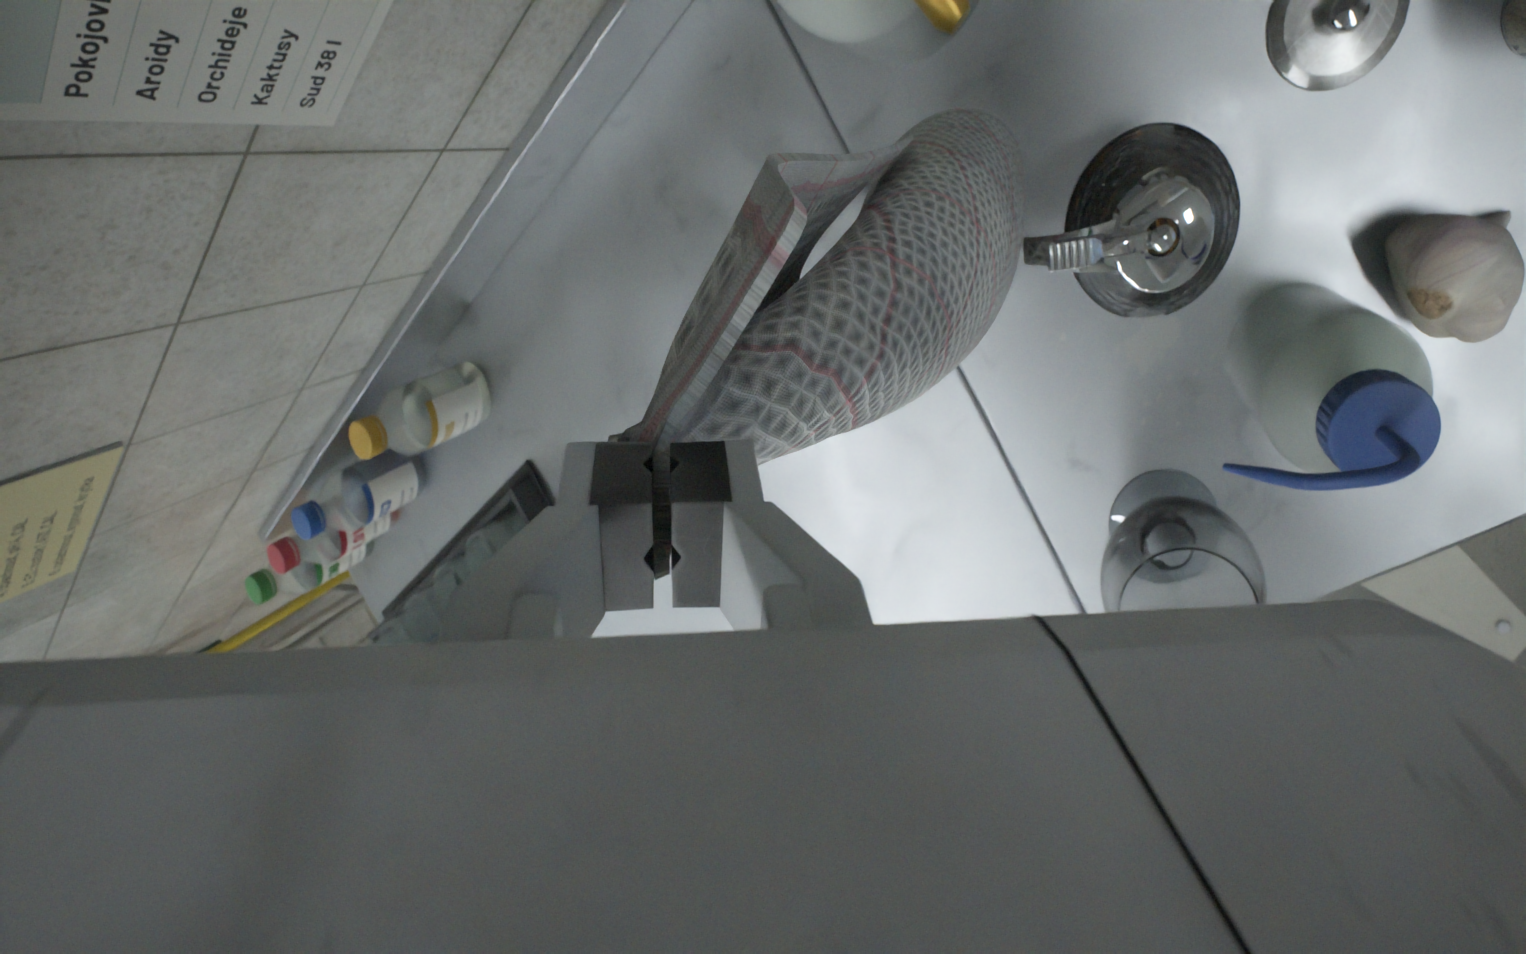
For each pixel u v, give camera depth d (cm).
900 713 6.6
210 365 54.4
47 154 31.9
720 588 11.2
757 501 10.5
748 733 6.4
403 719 6.2
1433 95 39.6
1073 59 46.4
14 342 39.3
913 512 60.5
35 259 35.9
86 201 35.3
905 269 21.5
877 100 52.3
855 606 8.8
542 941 5.0
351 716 6.2
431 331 74.1
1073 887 5.5
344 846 5.4
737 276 11.5
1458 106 39.3
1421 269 38.5
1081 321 50.7
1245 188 44.5
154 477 62.5
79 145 32.6
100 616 79.7
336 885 5.2
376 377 73.9
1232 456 49.0
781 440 16.3
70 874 5.1
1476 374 42.2
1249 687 7.1
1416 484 45.0
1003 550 58.0
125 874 5.2
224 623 118.8
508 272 72.0
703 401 13.6
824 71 53.4
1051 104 47.7
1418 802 6.3
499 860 5.4
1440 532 45.1
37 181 32.6
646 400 69.1
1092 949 5.2
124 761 5.8
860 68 52.2
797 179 17.1
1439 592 118.2
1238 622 7.9
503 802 5.8
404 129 47.6
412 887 5.2
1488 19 37.7
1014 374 53.7
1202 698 7.0
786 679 6.8
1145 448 51.2
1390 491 45.6
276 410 68.3
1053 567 56.6
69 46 28.4
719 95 57.4
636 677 6.8
